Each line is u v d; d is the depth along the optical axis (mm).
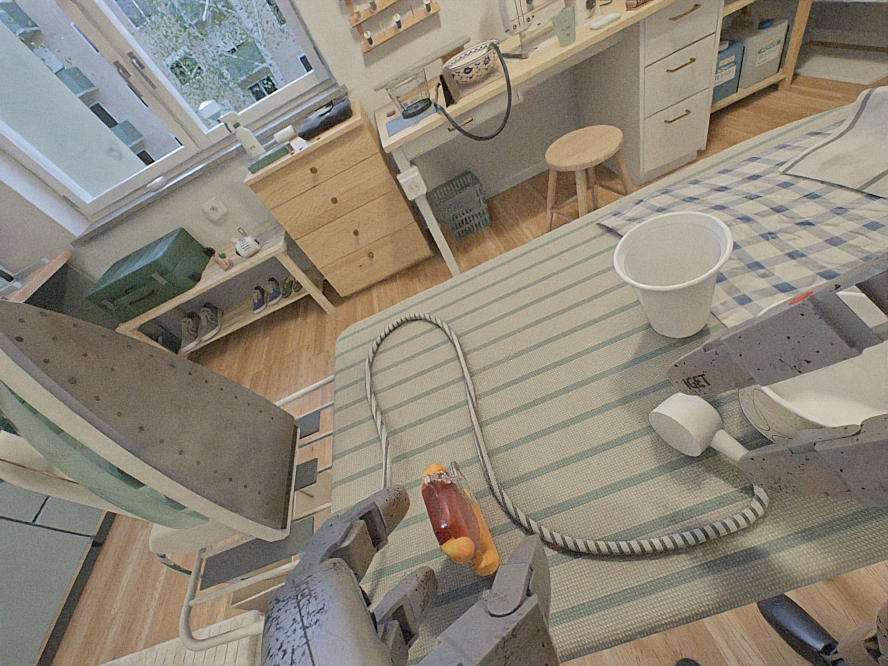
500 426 305
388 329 437
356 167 1645
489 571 232
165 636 1244
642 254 278
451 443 313
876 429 138
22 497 1422
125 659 614
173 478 243
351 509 209
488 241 2010
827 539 190
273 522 302
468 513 224
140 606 1360
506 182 2265
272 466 327
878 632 448
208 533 327
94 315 2223
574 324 343
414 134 1381
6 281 1802
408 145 1431
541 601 147
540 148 2176
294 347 2078
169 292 1889
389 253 1979
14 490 1409
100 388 220
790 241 310
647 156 1674
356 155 1610
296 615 124
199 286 1882
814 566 187
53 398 205
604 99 1741
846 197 317
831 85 1744
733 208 358
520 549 168
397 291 2039
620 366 298
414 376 380
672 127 1604
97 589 1493
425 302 452
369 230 1864
